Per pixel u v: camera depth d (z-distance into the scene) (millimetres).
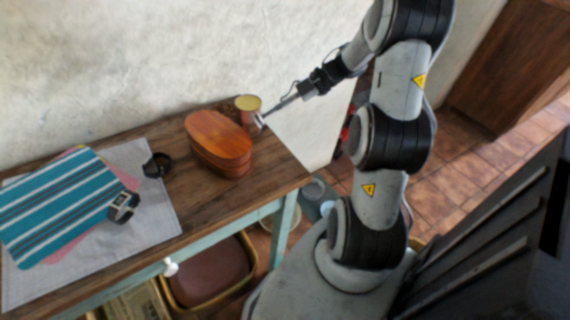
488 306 234
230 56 900
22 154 746
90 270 584
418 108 379
